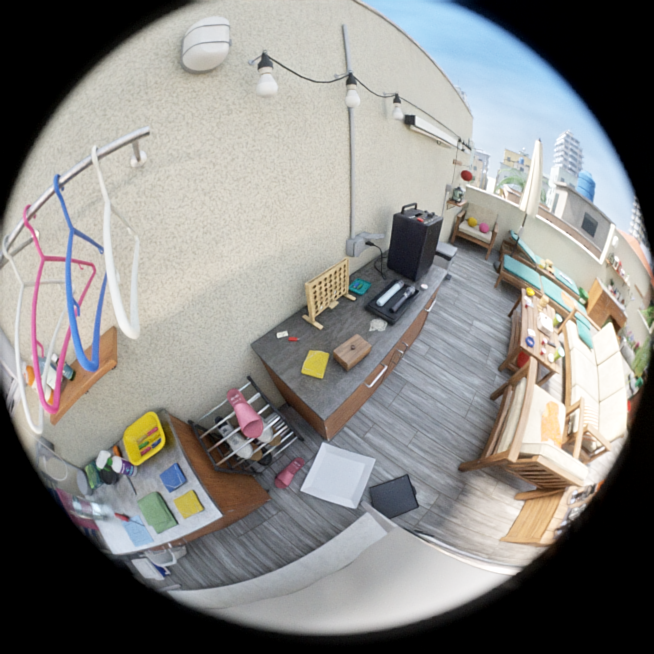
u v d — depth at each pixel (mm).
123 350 438
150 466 422
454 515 637
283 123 485
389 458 1076
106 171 210
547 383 1131
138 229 362
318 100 496
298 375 762
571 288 1650
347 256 1122
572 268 1766
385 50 425
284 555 557
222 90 291
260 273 754
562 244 1810
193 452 599
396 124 831
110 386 413
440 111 1073
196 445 677
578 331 998
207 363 745
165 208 395
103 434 385
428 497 806
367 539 549
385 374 1264
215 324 701
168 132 280
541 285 1787
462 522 566
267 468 1061
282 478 970
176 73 162
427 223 907
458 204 2105
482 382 1367
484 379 1383
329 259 1020
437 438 1119
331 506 859
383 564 149
